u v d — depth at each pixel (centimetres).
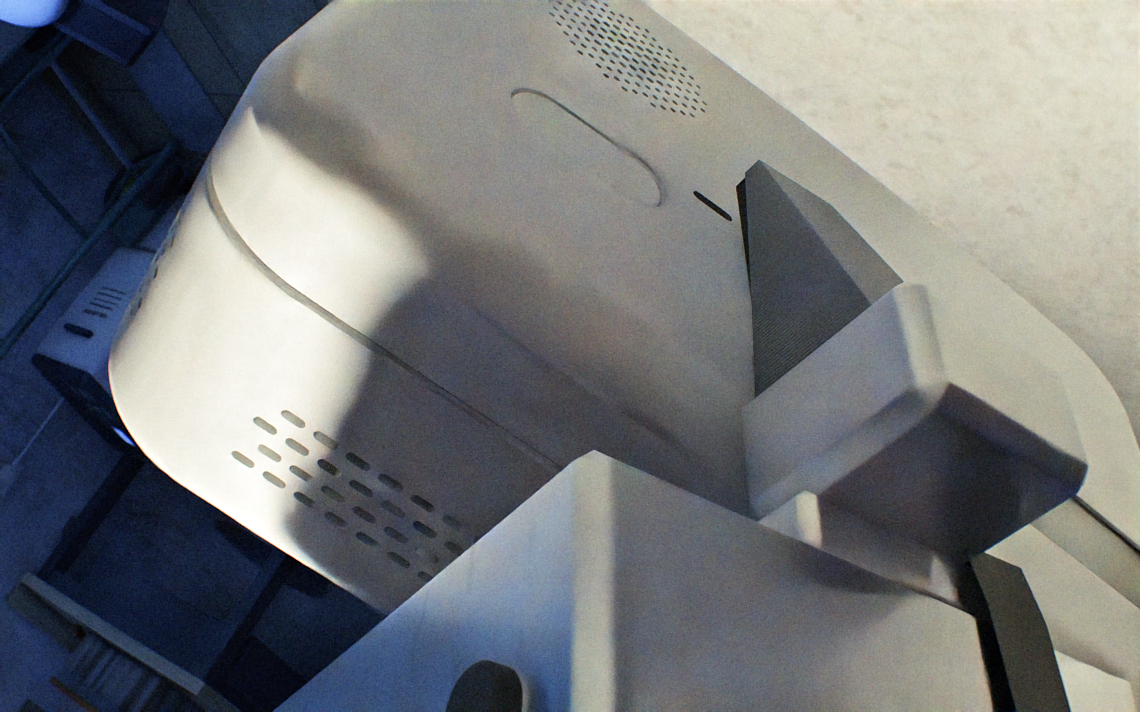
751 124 14.6
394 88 10.0
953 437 8.2
